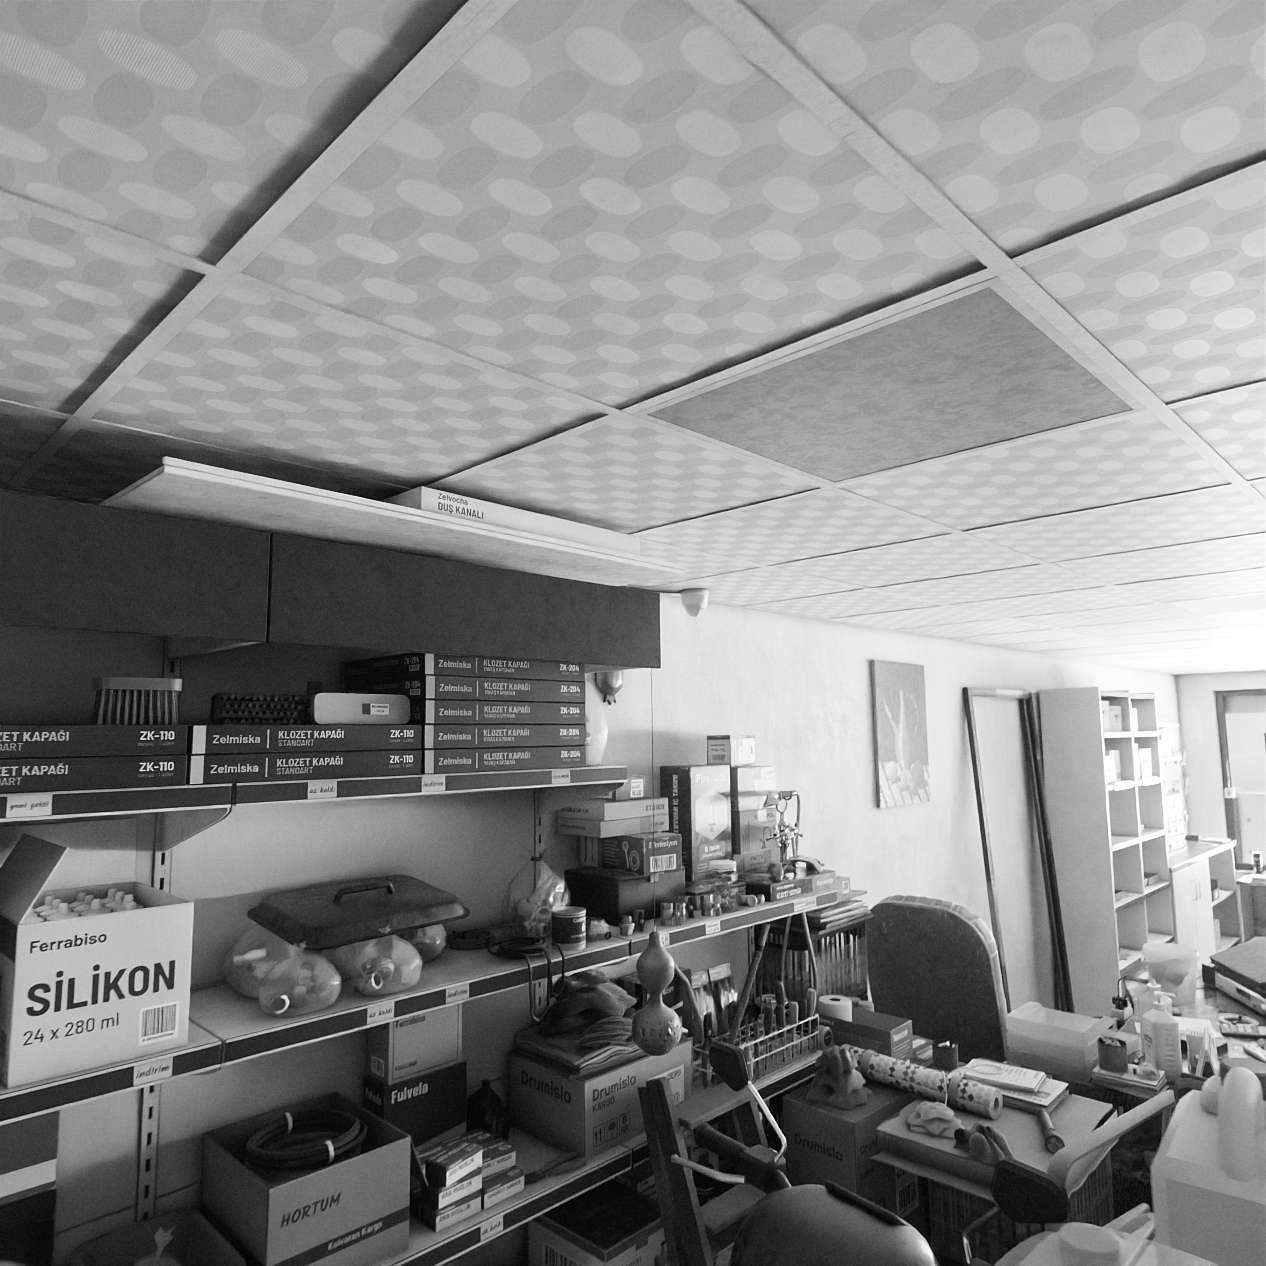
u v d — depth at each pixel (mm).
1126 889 5674
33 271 935
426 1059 2078
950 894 4527
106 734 1415
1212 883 7141
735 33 624
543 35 627
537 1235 2301
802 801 3659
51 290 974
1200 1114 776
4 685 1645
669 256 920
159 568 1397
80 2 595
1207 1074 2778
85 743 1393
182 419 1372
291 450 1524
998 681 5197
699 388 1265
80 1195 1660
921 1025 3486
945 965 3367
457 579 1799
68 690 1718
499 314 1042
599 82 673
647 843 2430
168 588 1404
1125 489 1830
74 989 1389
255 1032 1561
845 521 2081
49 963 1369
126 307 1014
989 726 5050
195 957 1838
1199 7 610
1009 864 5080
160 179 784
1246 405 1364
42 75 660
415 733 1818
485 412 1357
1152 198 828
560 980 2369
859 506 1944
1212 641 5049
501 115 708
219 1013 1668
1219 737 7844
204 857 1868
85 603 1319
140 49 636
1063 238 891
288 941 1735
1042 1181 1026
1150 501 1929
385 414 1361
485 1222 1854
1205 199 831
